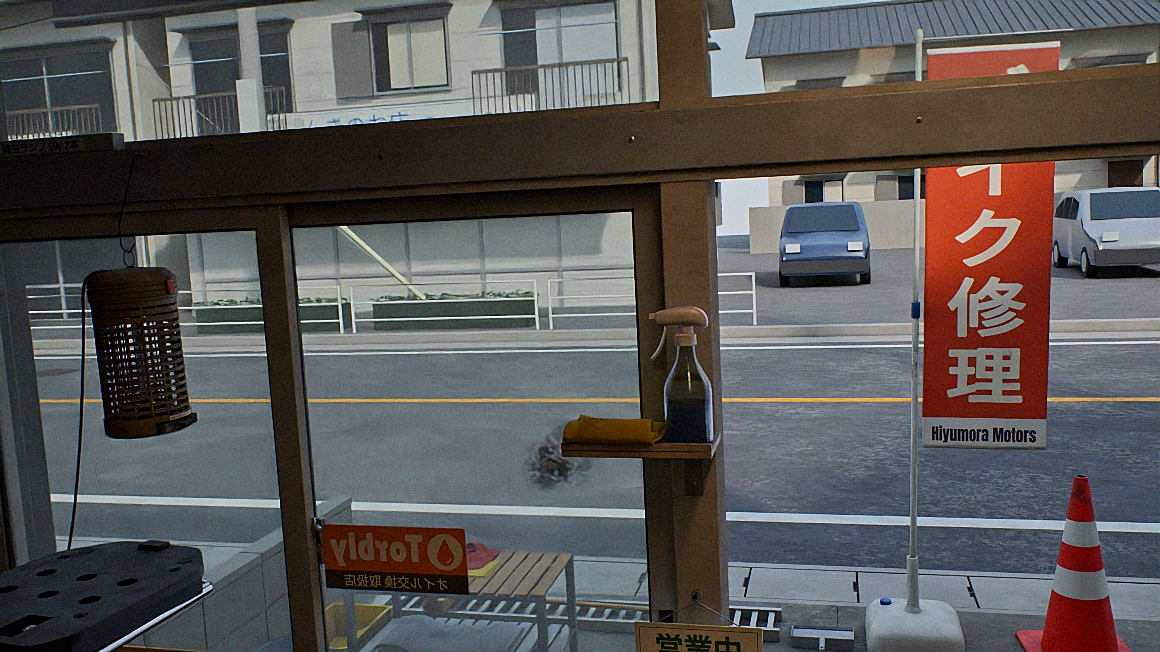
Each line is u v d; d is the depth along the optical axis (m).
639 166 1.634
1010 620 4.103
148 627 1.063
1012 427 3.745
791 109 1.565
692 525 1.708
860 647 3.929
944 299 3.743
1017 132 1.490
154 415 1.766
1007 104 1.489
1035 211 3.628
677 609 1.735
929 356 3.780
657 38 1.642
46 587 1.081
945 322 3.752
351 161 1.757
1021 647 3.859
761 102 1.576
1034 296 3.665
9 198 1.941
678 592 1.730
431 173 1.724
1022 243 3.655
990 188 3.653
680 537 1.716
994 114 1.495
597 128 1.643
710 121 1.597
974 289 3.711
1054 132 1.478
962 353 3.747
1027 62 3.570
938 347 3.767
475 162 1.702
